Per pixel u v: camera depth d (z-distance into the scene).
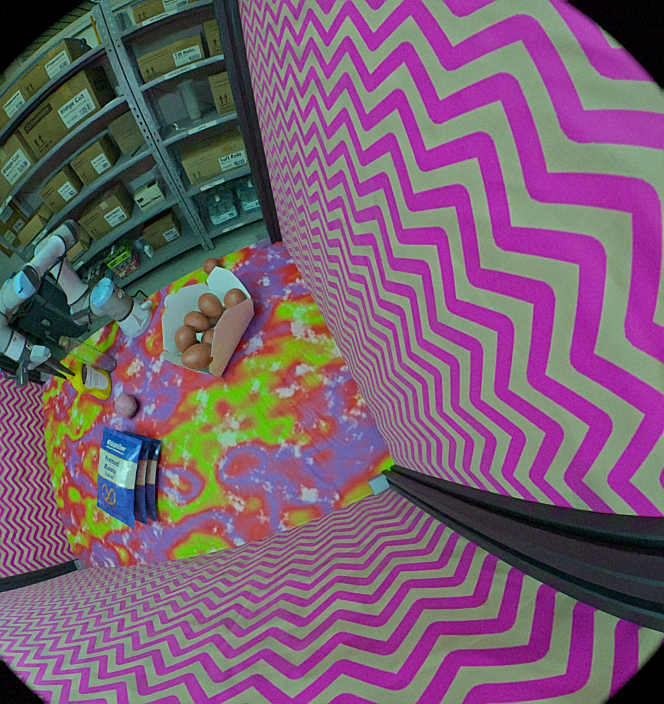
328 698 0.058
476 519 0.163
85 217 0.895
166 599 0.239
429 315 0.201
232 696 0.059
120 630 0.124
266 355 0.647
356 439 0.583
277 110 0.255
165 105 0.758
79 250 1.004
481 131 0.068
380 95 0.102
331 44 0.087
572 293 0.071
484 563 0.139
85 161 0.602
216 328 0.492
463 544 0.185
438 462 0.302
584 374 0.077
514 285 0.105
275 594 0.228
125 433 0.521
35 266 0.256
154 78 0.431
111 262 1.276
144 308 0.653
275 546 0.423
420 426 0.321
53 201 0.616
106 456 0.440
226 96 0.733
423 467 0.370
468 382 0.183
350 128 0.155
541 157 0.051
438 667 0.061
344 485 0.551
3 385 0.389
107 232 1.100
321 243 0.397
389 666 0.077
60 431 0.573
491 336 0.139
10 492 0.281
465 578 0.135
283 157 0.352
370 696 0.054
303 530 0.472
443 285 0.166
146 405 0.608
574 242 0.059
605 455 0.067
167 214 1.407
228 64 0.206
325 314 0.625
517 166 0.065
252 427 0.593
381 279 0.257
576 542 0.065
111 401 0.610
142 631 0.136
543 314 0.093
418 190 0.137
